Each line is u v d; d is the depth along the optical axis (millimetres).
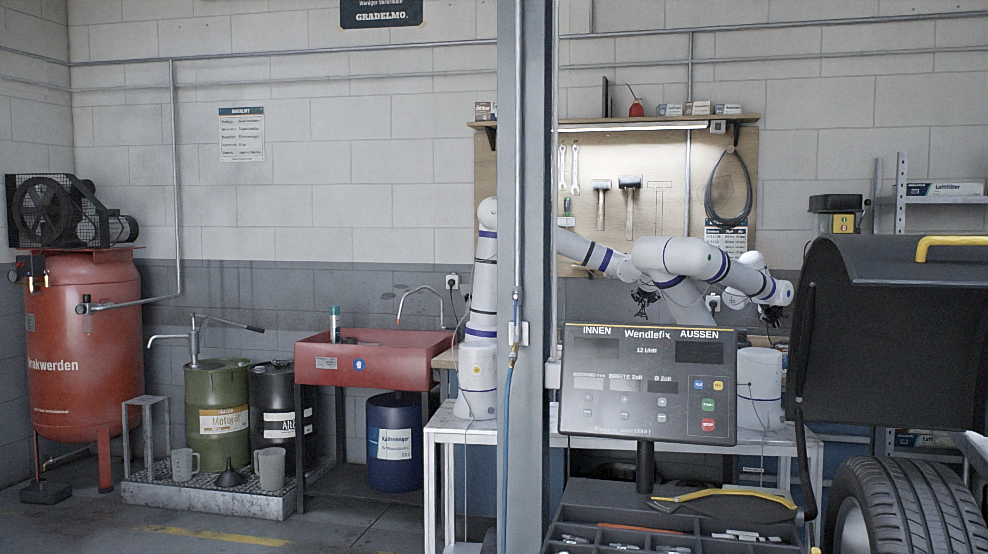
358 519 3831
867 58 3569
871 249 1509
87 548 3502
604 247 2888
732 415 1752
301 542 3565
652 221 3858
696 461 3927
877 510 1459
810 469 2608
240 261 4476
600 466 3871
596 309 3986
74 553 3451
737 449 2633
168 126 4515
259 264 4447
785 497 1900
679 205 3819
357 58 4188
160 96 4511
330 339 3986
